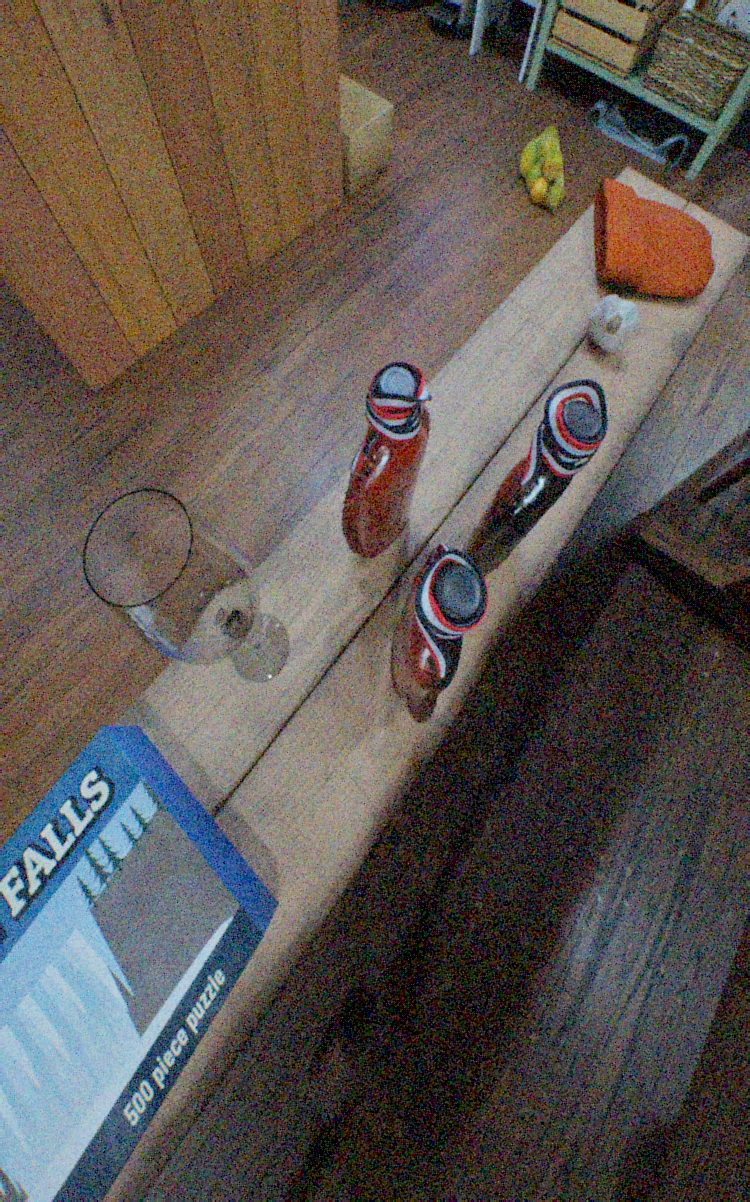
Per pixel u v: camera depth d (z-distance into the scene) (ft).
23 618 2.763
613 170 4.759
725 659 2.781
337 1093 1.860
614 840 2.392
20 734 2.512
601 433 0.803
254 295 3.876
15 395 3.407
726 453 3.382
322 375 3.557
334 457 3.268
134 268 3.104
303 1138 1.927
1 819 2.354
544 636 2.807
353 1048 2.008
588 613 2.872
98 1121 0.754
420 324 3.799
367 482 0.964
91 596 2.827
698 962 2.195
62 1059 0.783
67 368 3.520
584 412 0.798
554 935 2.228
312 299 3.877
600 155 4.860
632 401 1.623
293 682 1.220
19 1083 0.769
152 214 2.988
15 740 2.500
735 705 2.675
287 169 3.646
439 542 1.388
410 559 1.371
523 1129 1.953
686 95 4.374
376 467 0.943
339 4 6.088
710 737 2.602
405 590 1.326
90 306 3.010
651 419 3.485
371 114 4.425
